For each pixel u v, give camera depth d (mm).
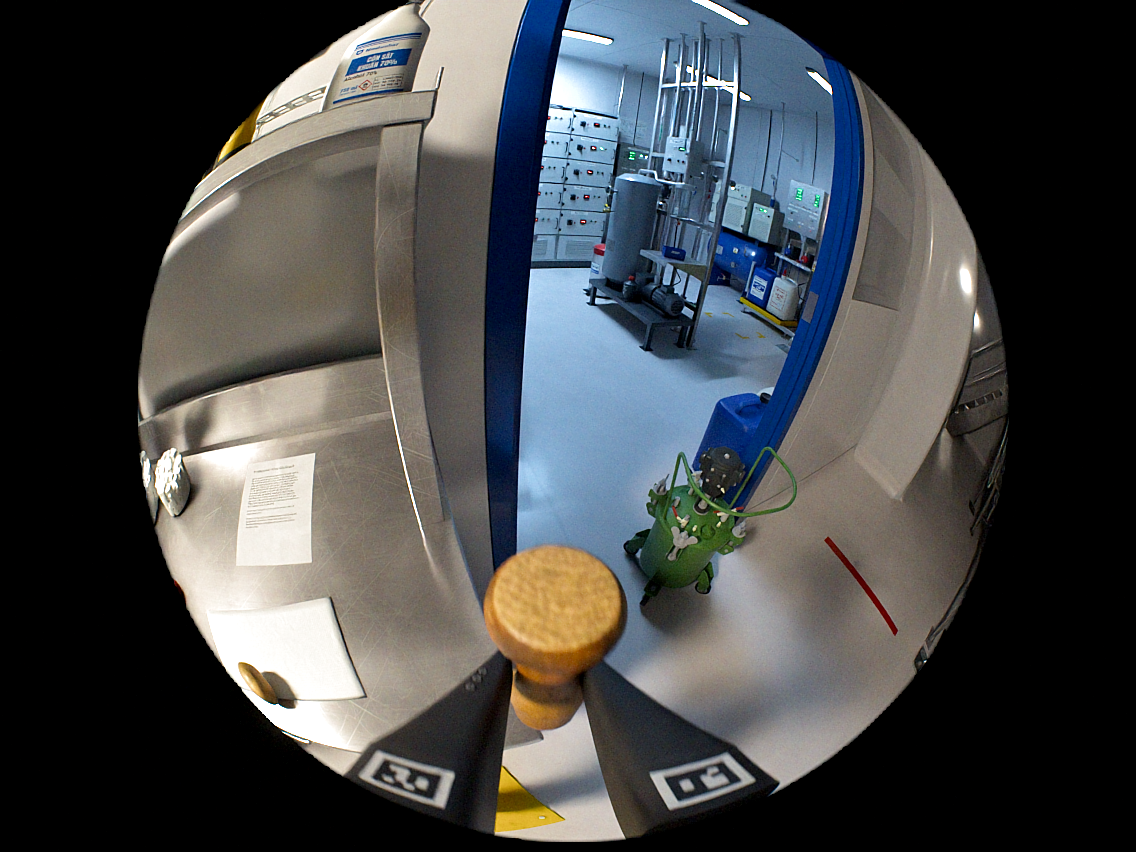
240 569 251
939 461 2129
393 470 434
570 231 4163
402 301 242
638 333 3092
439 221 427
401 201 200
